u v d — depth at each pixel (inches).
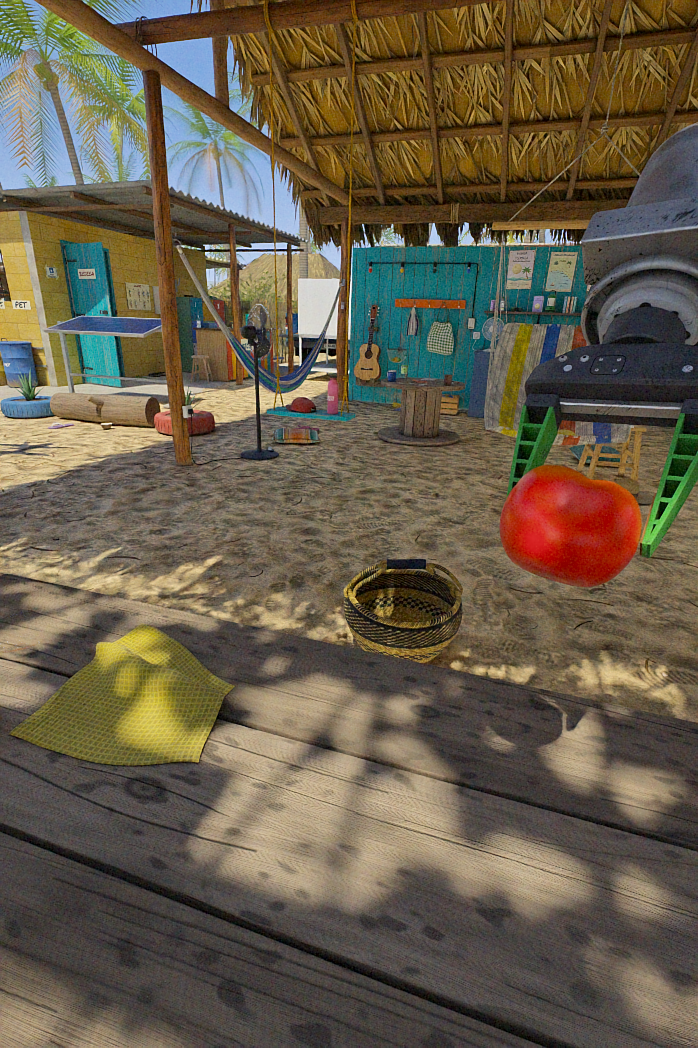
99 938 12.48
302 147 236.64
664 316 13.80
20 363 298.87
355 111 214.66
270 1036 10.88
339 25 176.23
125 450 174.32
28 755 17.51
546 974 12.08
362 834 15.22
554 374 14.35
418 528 116.90
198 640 24.00
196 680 21.32
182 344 410.17
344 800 16.27
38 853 14.38
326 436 206.55
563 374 14.21
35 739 18.10
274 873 14.06
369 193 252.72
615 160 215.17
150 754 17.62
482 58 181.94
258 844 14.82
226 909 13.19
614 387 13.51
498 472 164.20
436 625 63.13
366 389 287.42
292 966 12.07
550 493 10.80
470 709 20.30
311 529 114.39
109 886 13.61
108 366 316.00
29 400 222.82
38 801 15.88
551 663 71.39
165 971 11.89
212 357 362.94
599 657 73.08
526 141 212.94
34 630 24.31
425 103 205.27
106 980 11.70
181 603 83.03
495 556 103.98
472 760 17.92
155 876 13.88
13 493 129.99
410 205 256.04
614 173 220.99
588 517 10.45
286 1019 11.15
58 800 15.94
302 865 14.29
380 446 192.68
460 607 66.98
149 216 308.05
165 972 11.88
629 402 13.58
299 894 13.57
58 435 192.37
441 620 63.30
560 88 190.58
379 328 273.68
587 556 10.53
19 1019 11.00
